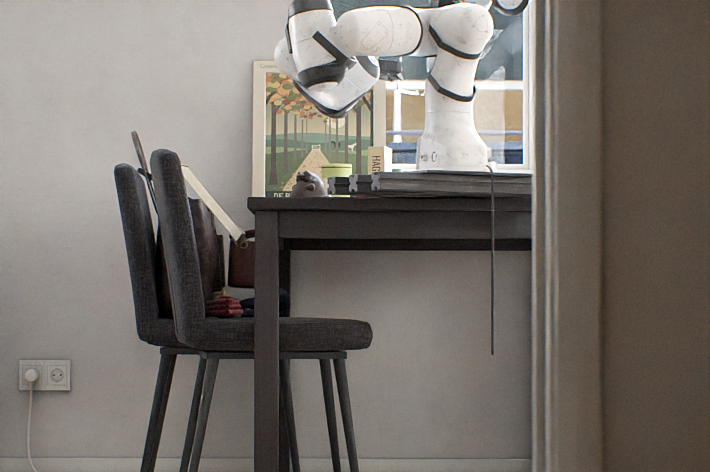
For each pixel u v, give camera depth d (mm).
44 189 6113
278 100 6102
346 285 6103
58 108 6120
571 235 2365
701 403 2372
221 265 5738
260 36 6125
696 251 2377
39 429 6091
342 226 5015
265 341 4989
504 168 6378
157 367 6096
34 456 6089
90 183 6113
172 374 5929
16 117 6119
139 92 6121
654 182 2379
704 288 2376
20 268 6106
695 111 2382
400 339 6098
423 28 4896
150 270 5573
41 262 6106
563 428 2360
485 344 6097
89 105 6120
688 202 2379
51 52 6125
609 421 2371
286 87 6108
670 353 2374
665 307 2375
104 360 6097
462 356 6096
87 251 6107
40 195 6112
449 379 6094
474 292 6102
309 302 6102
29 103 6120
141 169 5769
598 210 2365
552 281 2376
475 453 6087
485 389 6093
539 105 2426
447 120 4859
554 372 2373
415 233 5015
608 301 2375
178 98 6120
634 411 2372
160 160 5067
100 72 6123
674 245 2377
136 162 6115
